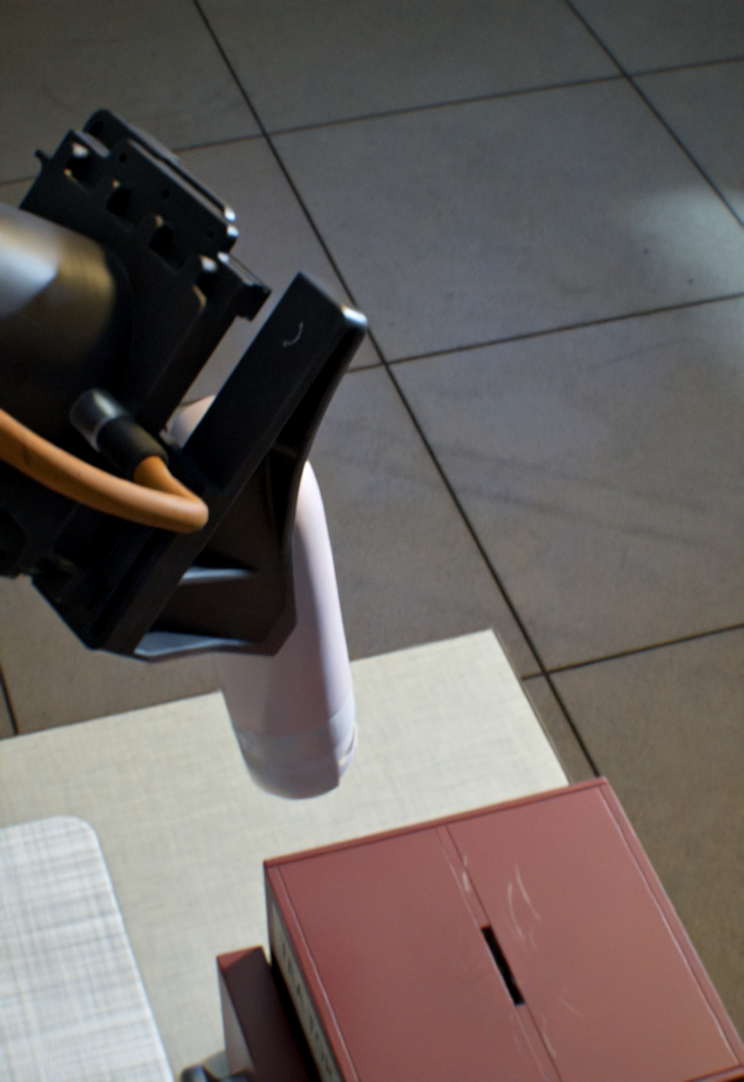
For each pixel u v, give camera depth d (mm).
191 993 840
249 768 672
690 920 1774
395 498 2145
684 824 1848
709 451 2196
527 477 2167
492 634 982
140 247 514
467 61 2739
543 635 2011
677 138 2614
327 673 629
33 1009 831
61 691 1959
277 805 910
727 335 2333
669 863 1817
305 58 2744
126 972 844
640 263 2426
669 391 2264
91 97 2681
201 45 2770
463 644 977
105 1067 812
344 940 705
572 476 2169
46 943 854
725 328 2342
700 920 1773
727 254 2440
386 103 2665
